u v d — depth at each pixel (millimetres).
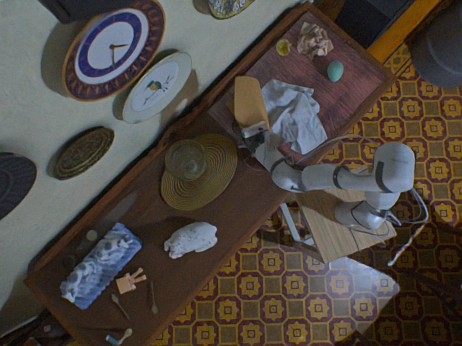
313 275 2157
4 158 655
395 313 2123
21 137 698
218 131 1367
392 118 2315
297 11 1401
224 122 1366
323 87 1389
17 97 608
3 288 1257
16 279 1289
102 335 1249
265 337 2101
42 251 1282
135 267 1286
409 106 2328
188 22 878
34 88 624
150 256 1292
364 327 2111
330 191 1514
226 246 1298
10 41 515
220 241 1301
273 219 2210
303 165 1347
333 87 1389
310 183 989
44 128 736
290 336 2102
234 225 1310
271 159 1118
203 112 1379
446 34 2014
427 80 2346
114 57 704
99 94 729
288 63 1405
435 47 2125
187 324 2112
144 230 1307
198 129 1368
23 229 1019
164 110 1189
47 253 1239
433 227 2204
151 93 976
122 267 1264
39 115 691
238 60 1419
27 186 802
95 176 1148
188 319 2116
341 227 1490
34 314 1934
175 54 874
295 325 2112
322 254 1472
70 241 1300
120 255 1245
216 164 1334
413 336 2103
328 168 947
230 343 2095
